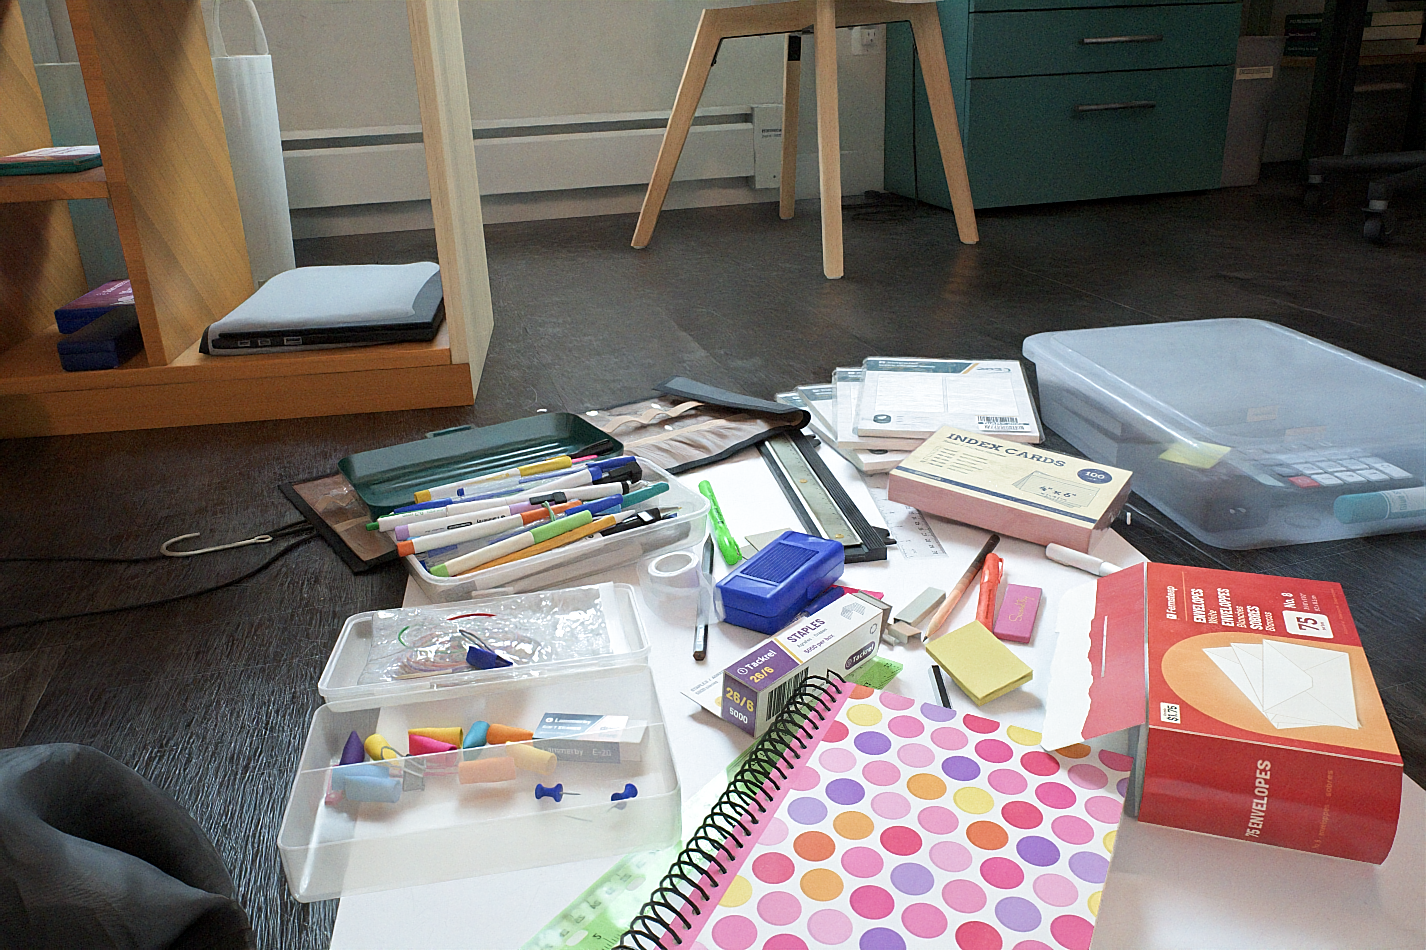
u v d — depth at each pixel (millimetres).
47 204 1314
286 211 1691
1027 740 536
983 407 982
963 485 821
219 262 1300
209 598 778
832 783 511
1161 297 1494
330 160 2126
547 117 2226
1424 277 1547
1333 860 492
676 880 496
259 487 971
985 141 2118
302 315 1171
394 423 1120
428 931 473
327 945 475
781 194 2172
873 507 869
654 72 2297
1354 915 462
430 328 1154
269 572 813
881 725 549
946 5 2117
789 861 468
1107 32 2110
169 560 839
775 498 893
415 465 960
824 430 1010
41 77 1425
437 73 1075
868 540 793
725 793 506
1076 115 2151
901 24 2310
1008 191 2167
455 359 1149
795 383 1196
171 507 936
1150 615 591
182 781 585
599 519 774
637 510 785
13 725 639
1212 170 2274
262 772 590
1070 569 760
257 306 1207
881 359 1124
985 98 2089
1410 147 2758
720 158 2328
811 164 2443
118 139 1040
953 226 2067
